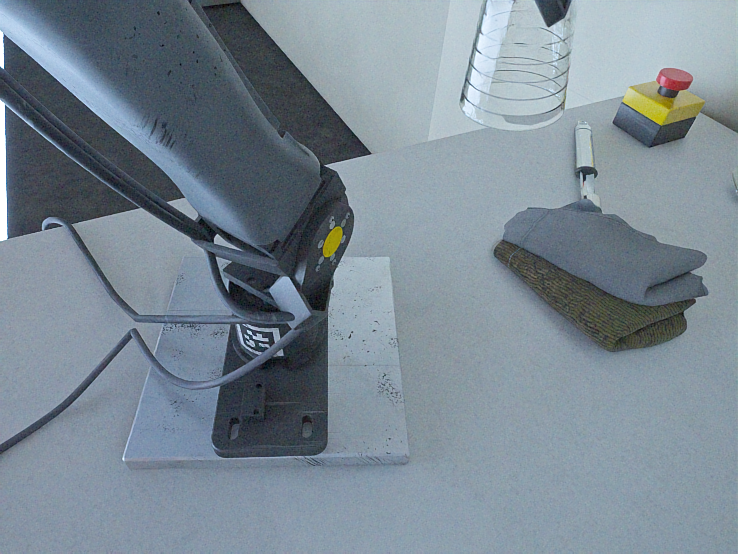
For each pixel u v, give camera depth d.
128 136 0.201
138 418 0.338
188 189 0.241
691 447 0.362
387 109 1.653
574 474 0.344
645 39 0.799
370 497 0.326
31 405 0.358
